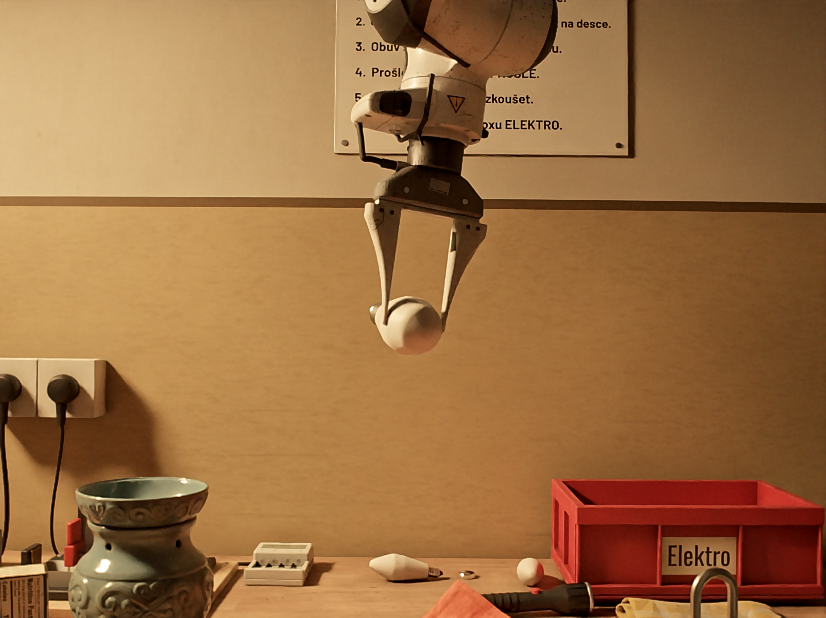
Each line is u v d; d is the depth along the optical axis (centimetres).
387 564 115.0
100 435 130.2
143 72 131.4
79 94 131.4
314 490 129.9
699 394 129.8
